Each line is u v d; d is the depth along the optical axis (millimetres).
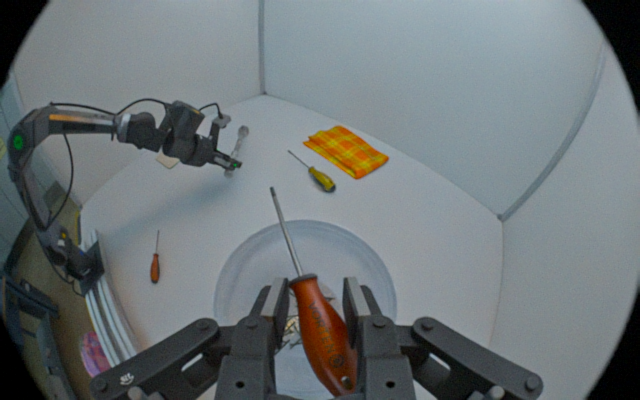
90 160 379
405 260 427
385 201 541
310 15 536
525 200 419
